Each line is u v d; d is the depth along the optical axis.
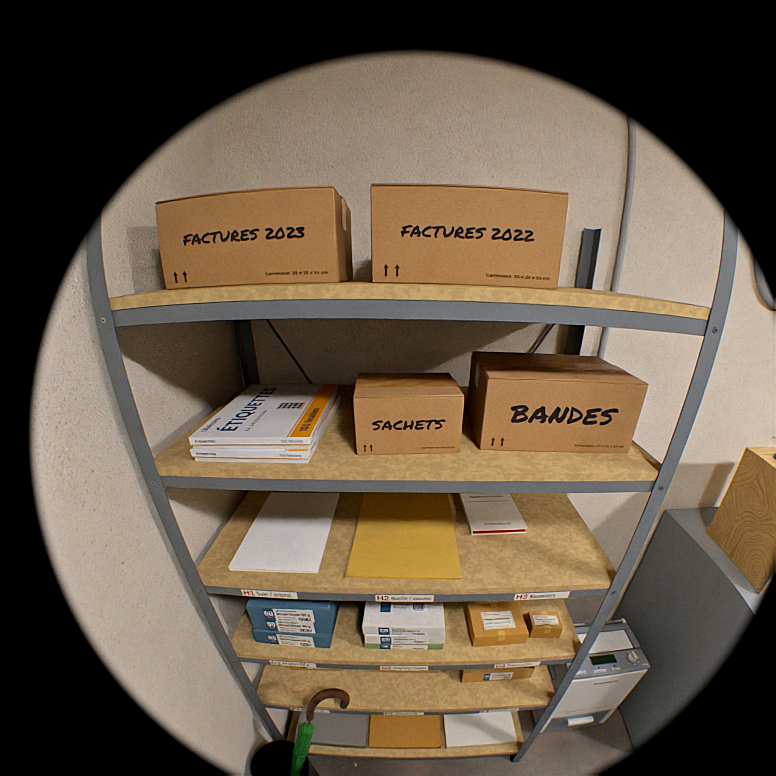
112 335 0.465
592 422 0.627
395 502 0.977
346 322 0.965
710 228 0.833
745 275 0.886
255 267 0.531
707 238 0.848
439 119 0.741
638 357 1.016
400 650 0.877
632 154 0.744
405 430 0.616
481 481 0.596
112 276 0.502
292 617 0.814
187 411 0.757
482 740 1.227
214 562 0.756
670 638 1.169
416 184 0.477
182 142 0.607
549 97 0.705
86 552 0.461
